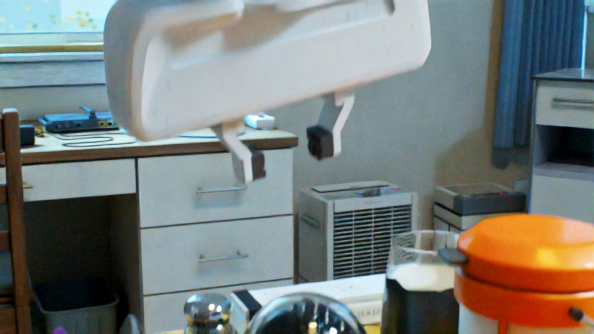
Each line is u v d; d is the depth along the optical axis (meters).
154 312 2.006
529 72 2.859
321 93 0.482
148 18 0.406
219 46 0.441
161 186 1.957
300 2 0.437
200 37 0.434
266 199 2.061
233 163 0.497
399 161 2.874
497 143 2.905
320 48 0.470
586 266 0.478
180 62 0.433
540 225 0.532
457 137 2.943
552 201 2.391
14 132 1.643
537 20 2.841
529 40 2.839
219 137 0.480
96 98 2.462
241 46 0.447
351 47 0.480
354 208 2.484
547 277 0.477
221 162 2.001
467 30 2.881
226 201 2.023
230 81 0.449
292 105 2.694
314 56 0.470
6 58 2.313
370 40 0.485
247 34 0.447
